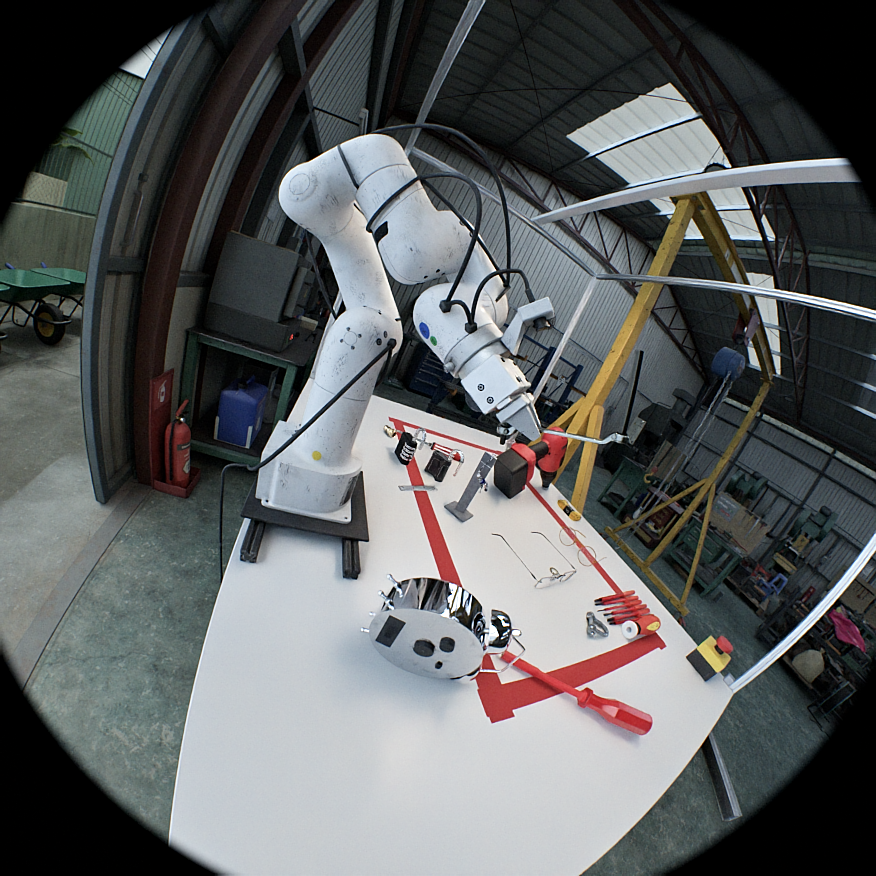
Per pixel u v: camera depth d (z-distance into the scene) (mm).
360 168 246
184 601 809
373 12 940
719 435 8246
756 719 1062
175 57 316
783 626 2481
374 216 267
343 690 216
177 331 1027
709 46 867
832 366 3547
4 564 400
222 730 136
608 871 364
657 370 7741
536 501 841
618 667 354
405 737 195
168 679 560
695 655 397
